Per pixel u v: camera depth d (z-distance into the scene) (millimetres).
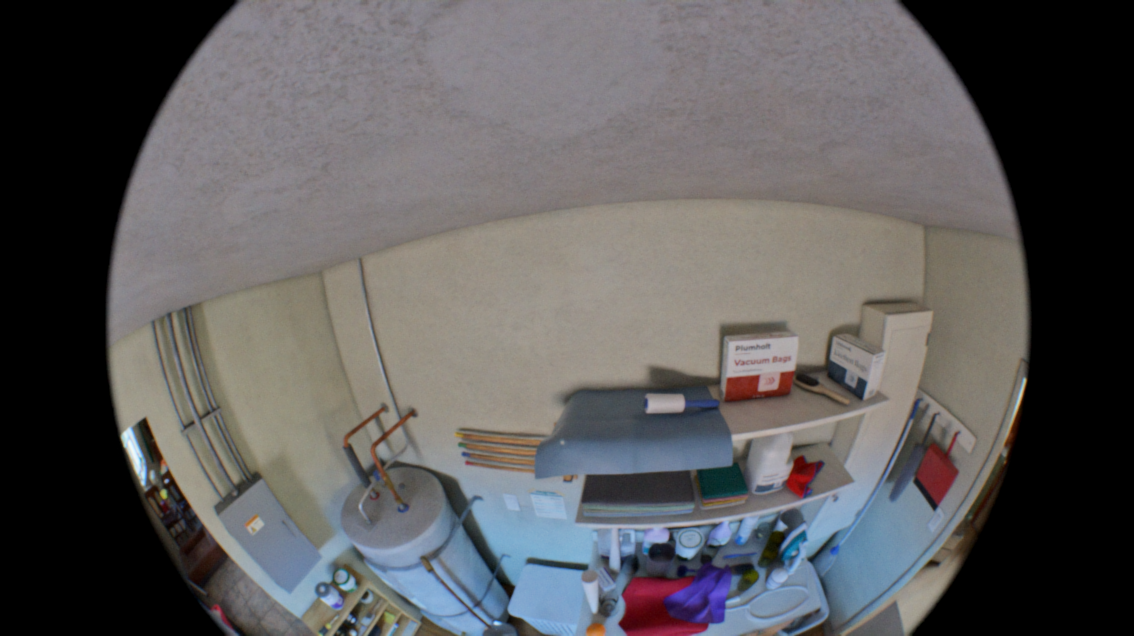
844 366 625
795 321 747
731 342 694
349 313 1084
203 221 105
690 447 606
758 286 750
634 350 878
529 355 951
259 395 675
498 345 963
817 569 849
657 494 773
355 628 536
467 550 1075
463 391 1048
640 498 770
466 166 310
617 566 933
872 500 673
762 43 82
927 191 174
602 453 649
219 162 65
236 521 319
